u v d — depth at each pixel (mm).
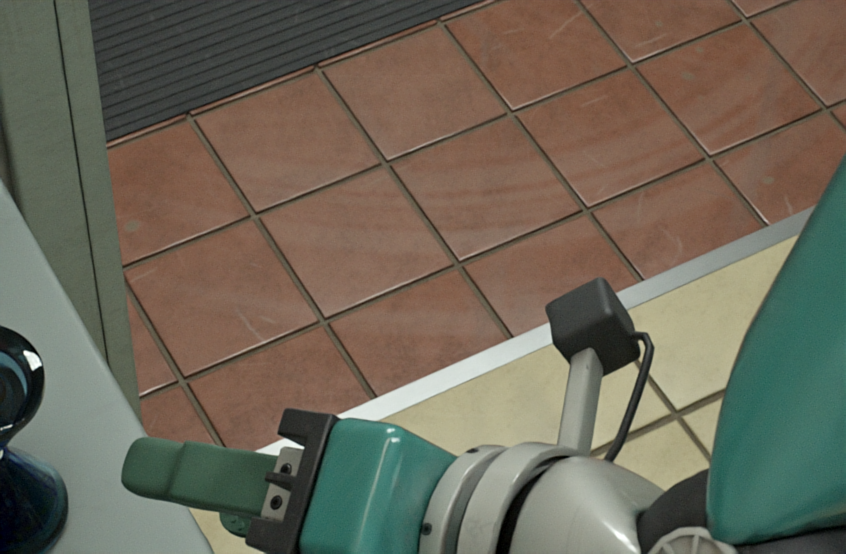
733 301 2168
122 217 2207
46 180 1348
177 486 722
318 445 670
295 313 2138
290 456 698
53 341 996
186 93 2314
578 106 2327
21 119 1297
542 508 638
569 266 2188
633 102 2334
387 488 653
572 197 2247
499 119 2317
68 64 1283
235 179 2245
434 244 2200
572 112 2321
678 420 2079
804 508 588
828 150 2300
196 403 2071
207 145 2278
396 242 2200
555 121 2312
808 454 587
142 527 935
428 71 2352
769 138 2308
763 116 2328
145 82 2322
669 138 2303
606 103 2332
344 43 2370
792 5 2437
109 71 2330
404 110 2314
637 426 2068
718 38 2400
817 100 2351
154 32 2369
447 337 2126
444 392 2085
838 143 2307
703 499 612
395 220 2218
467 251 2196
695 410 2083
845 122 2327
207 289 2153
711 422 2074
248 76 2331
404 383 2090
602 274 2183
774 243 2216
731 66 2373
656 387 2102
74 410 972
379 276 2171
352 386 2085
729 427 603
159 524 936
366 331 2127
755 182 2268
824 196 611
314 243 2195
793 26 2416
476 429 2059
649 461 2043
